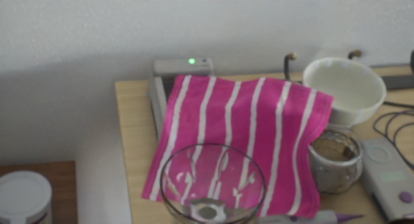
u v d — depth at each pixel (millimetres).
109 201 1187
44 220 901
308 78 905
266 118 822
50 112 1000
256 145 835
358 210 796
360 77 920
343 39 1019
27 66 927
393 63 1082
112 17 897
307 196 786
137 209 763
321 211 766
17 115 990
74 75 957
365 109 834
